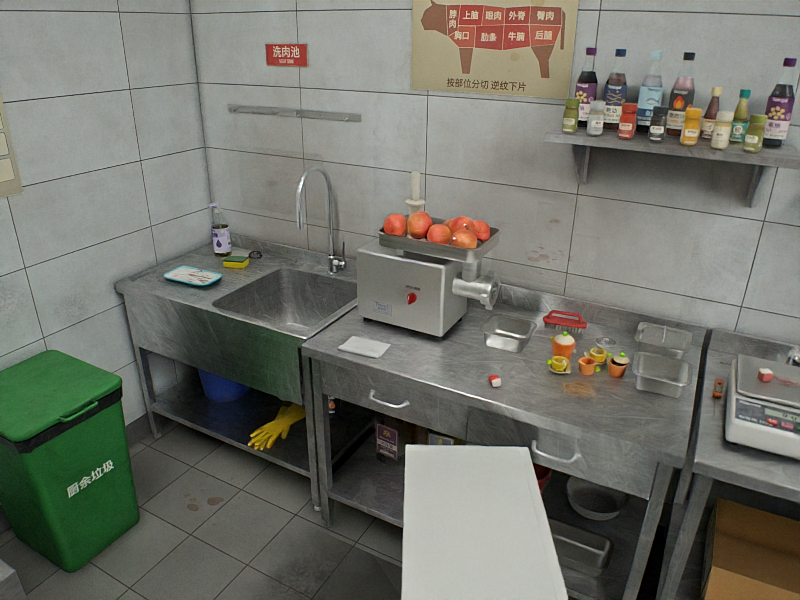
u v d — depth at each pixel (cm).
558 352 191.2
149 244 265.6
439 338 204.6
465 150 220.2
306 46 235.5
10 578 168.2
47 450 188.9
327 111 242.5
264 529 234.2
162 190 265.7
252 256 275.3
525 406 168.9
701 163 183.6
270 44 243.2
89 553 215.2
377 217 249.8
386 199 244.4
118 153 241.4
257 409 276.0
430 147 226.5
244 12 244.2
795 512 208.9
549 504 222.0
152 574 212.3
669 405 169.9
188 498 248.9
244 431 260.4
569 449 166.7
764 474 142.3
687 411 167.1
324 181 256.1
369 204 249.4
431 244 189.1
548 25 189.9
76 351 242.9
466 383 179.8
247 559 220.2
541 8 188.9
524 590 121.9
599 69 187.9
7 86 196.2
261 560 220.0
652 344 190.1
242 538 229.6
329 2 224.2
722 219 186.5
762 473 142.6
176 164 269.6
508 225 222.9
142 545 224.6
